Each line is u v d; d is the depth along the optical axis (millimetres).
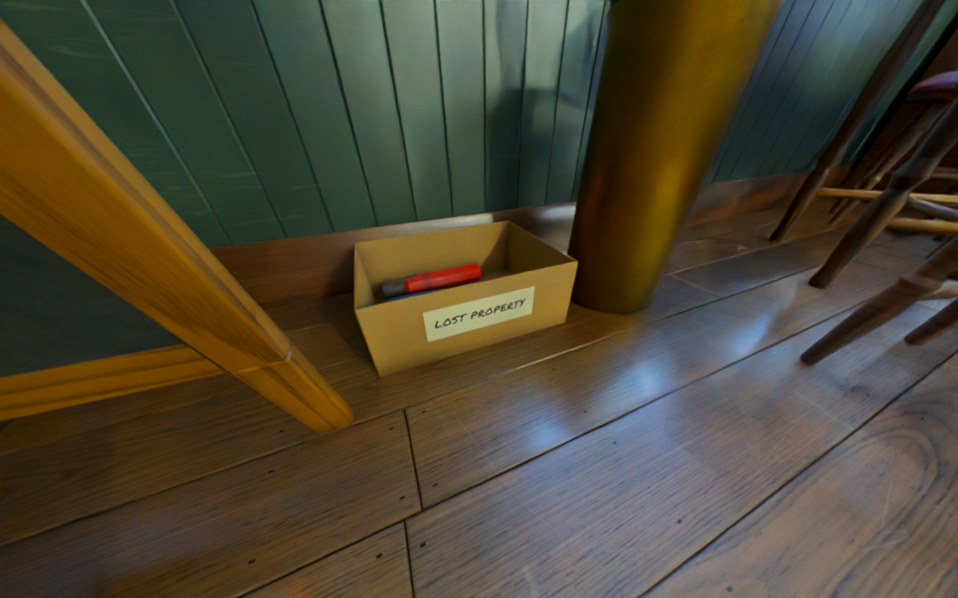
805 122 1006
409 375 433
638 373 429
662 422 356
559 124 651
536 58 558
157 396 407
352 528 268
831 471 304
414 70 493
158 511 283
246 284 560
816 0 741
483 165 634
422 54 486
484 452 328
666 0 315
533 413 372
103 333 160
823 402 379
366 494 293
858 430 344
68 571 245
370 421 366
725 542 254
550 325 529
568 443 336
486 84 548
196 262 149
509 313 464
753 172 1048
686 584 231
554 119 641
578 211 533
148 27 363
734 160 967
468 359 461
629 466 312
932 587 228
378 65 471
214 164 459
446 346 449
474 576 238
